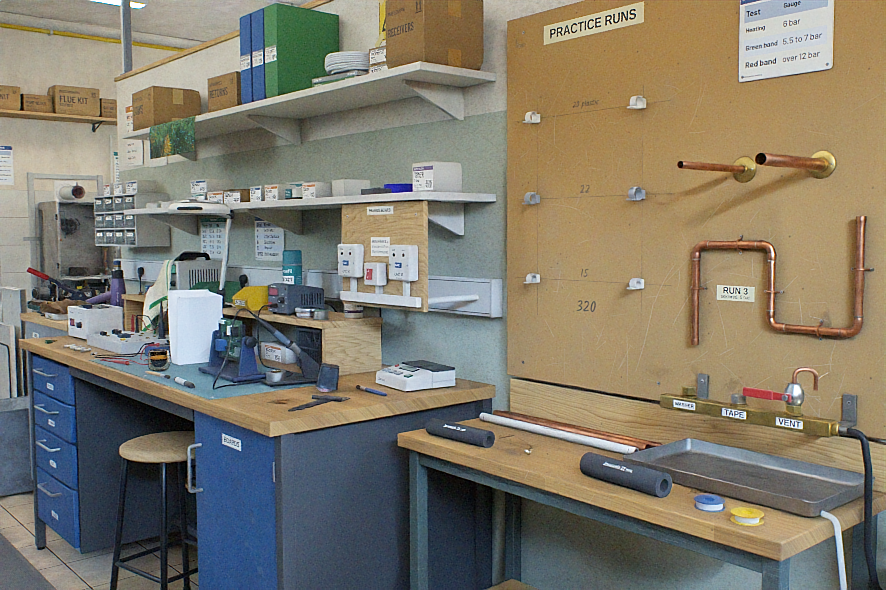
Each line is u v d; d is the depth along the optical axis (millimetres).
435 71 2168
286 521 1956
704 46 1792
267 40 2723
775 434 1727
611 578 2094
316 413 2001
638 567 2030
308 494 2033
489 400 2353
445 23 2202
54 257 6124
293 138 3050
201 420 2264
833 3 1582
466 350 2456
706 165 1636
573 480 1660
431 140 2528
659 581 1986
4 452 4173
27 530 3734
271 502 1997
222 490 2190
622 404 2015
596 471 1653
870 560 1482
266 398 2185
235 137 3451
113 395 3201
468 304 2380
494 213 2341
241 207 2882
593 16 2008
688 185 1837
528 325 2217
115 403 3207
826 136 1607
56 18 6307
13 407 4489
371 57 2406
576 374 2102
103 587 3127
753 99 1714
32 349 3303
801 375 1667
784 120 1668
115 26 6559
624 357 1989
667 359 1899
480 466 1837
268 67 2727
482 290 2334
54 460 3279
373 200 2312
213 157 3608
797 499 1441
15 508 4034
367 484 2143
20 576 3221
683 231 1852
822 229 1621
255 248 3357
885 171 1530
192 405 2217
